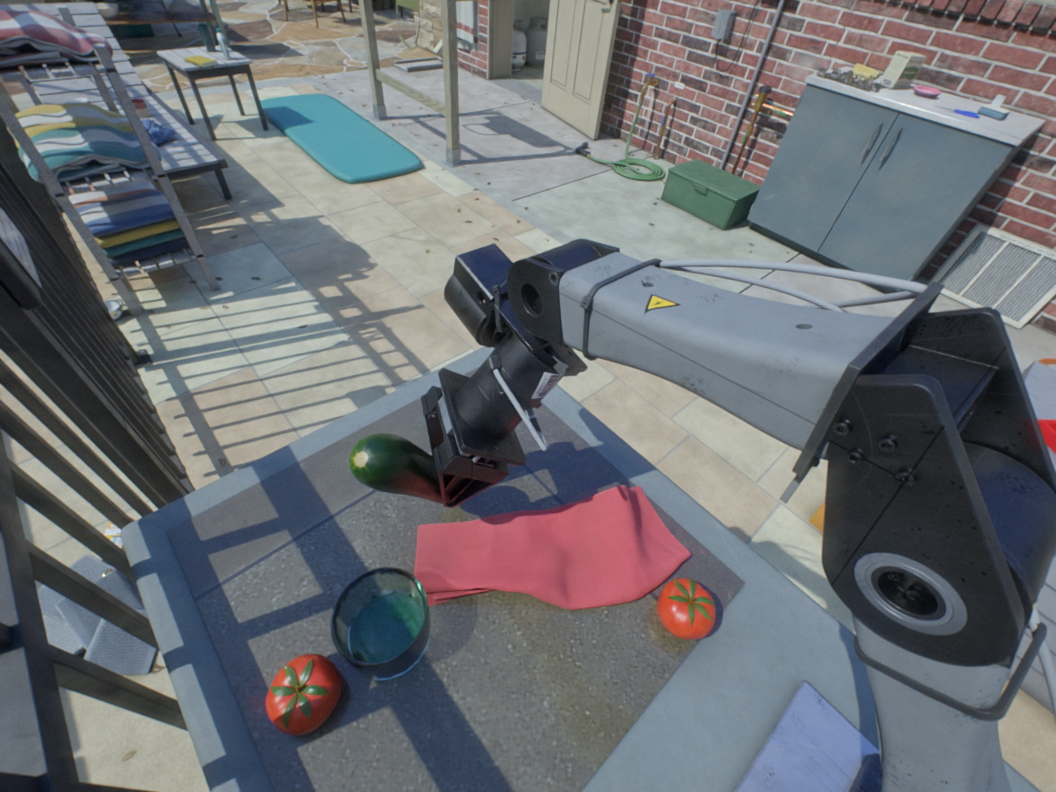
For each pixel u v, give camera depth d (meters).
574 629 0.485
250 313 2.185
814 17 2.835
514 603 0.497
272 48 5.178
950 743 0.217
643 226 3.117
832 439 0.187
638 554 0.519
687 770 0.416
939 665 0.204
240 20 5.894
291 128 3.599
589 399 2.003
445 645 0.464
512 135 4.030
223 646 0.447
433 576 0.486
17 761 0.286
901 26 2.578
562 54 4.108
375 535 0.534
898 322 0.186
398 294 2.381
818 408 0.196
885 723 0.243
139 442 0.989
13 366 1.851
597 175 3.616
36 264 1.166
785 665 0.481
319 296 2.315
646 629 0.491
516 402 0.390
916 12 2.514
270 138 3.539
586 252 0.329
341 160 3.292
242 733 0.406
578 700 0.442
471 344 2.174
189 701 0.418
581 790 0.400
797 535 1.648
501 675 0.451
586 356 0.305
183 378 1.885
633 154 3.966
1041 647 0.224
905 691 0.224
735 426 1.971
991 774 0.247
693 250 2.958
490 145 3.835
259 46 5.186
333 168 3.195
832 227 3.089
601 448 0.649
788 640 0.498
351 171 3.189
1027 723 1.311
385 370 2.014
